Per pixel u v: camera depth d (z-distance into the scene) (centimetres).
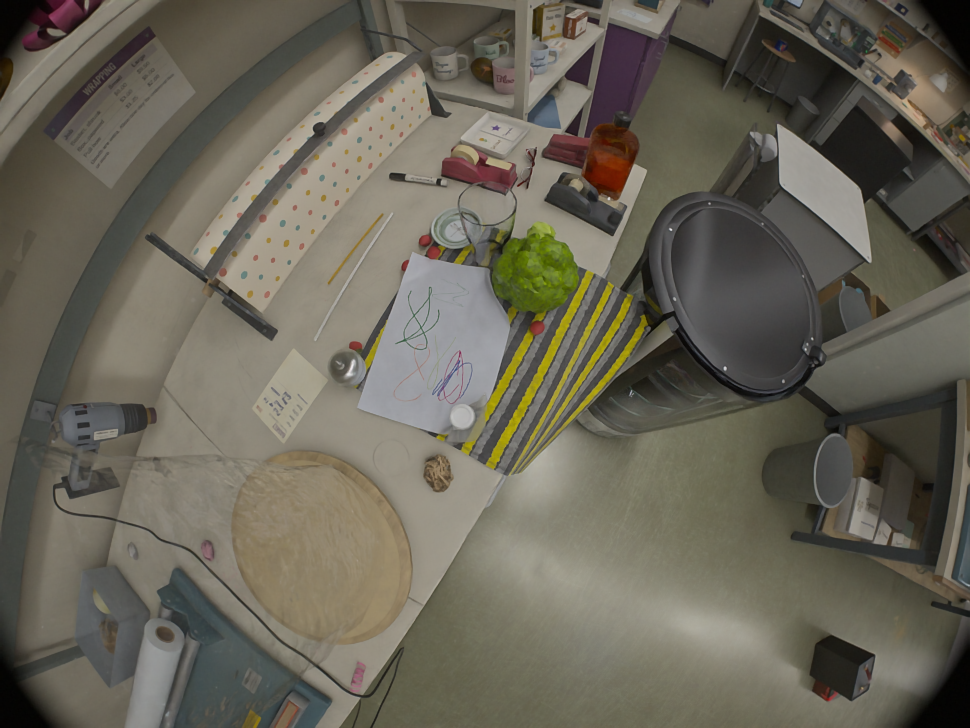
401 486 55.9
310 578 48.2
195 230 58.5
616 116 48.8
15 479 25.5
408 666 118.6
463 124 76.6
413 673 117.4
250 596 50.4
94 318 41.6
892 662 78.4
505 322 61.6
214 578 51.2
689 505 132.4
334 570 48.6
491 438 56.9
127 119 30.8
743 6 151.6
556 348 60.1
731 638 110.4
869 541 93.5
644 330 60.8
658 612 119.9
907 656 75.9
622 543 130.6
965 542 33.6
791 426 136.9
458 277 64.4
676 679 107.5
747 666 103.3
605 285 63.4
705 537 127.6
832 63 138.2
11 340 24.8
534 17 90.1
